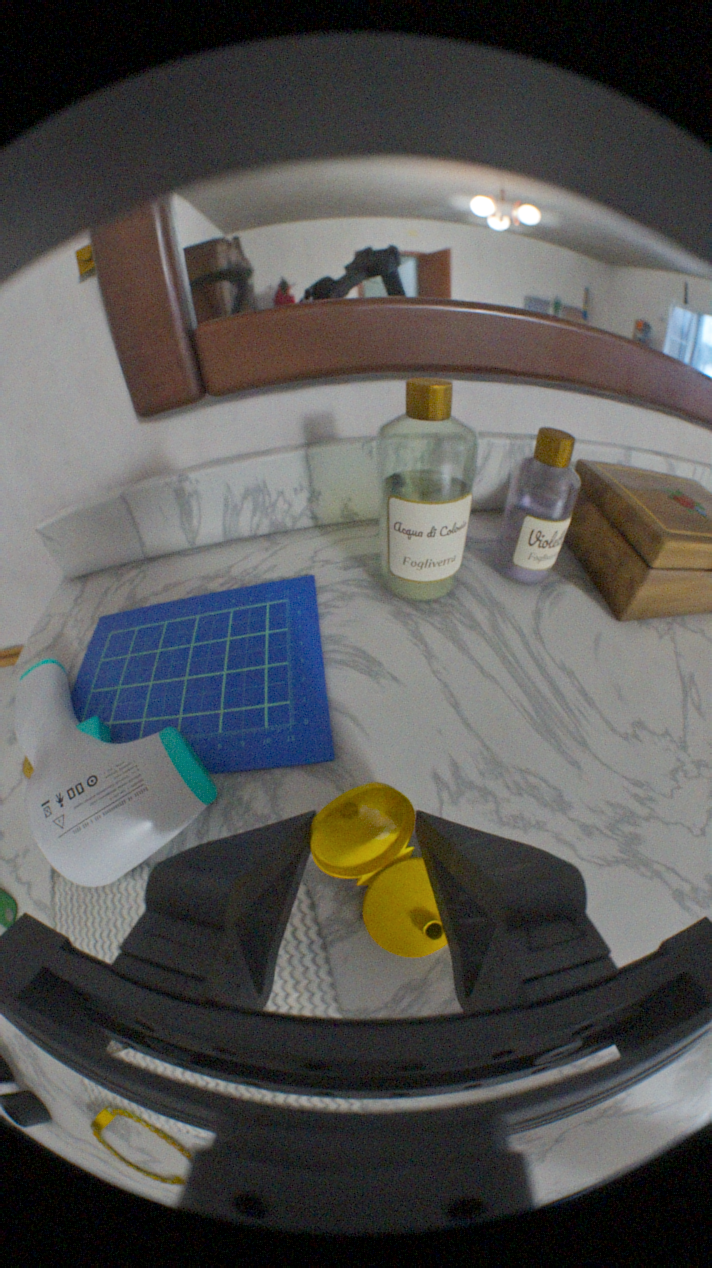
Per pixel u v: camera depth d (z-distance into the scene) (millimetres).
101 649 208
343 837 114
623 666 175
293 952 101
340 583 235
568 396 227
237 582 245
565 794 134
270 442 248
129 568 273
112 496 226
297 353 172
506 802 137
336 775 152
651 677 167
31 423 177
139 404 175
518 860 65
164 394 175
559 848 119
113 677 192
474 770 148
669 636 185
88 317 134
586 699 165
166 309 132
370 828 118
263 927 75
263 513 264
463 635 199
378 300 151
